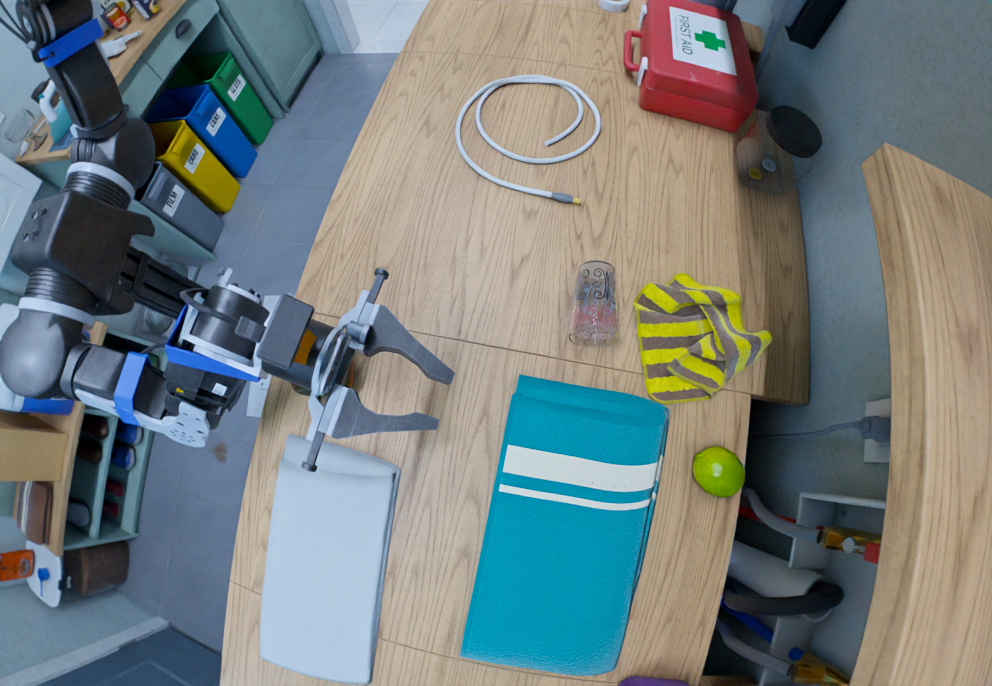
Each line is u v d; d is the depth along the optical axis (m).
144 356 0.380
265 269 1.641
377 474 0.465
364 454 0.473
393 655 0.411
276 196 1.740
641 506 0.434
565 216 0.546
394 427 0.306
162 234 1.415
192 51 1.382
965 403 0.111
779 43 0.598
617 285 0.519
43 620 0.839
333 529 0.448
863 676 0.099
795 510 0.446
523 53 0.636
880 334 0.356
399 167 0.577
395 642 0.416
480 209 0.553
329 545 0.443
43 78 0.825
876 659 0.097
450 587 0.433
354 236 0.550
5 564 0.812
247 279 1.633
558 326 0.508
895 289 0.138
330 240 0.550
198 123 1.362
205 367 0.305
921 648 0.088
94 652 0.851
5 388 0.765
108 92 0.325
